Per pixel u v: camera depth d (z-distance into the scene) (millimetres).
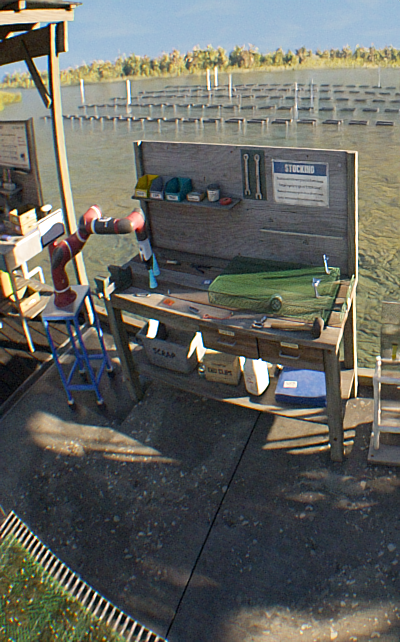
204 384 2374
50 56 2434
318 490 2029
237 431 2344
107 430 2021
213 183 2584
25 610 369
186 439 2180
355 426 2523
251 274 2547
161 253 2658
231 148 2519
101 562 1179
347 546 1714
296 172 2516
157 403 2395
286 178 2530
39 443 1634
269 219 2604
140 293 2141
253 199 2582
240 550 1581
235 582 1404
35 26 2574
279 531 1740
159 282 2304
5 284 2458
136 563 1286
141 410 2289
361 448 2353
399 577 1565
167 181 2498
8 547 516
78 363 2312
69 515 1318
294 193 2548
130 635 600
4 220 2478
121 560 1257
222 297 2261
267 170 2531
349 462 2243
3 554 510
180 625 1082
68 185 2740
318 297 2177
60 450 1688
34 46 2520
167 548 1449
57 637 381
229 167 2549
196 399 2529
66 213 2732
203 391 2313
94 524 1364
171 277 2382
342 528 1814
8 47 2545
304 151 2484
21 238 2397
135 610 1039
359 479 2130
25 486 1278
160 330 2637
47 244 1913
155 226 2706
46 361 2350
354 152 2439
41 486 1363
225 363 2388
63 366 2385
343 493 2027
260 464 2137
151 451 2005
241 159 2529
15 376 2024
